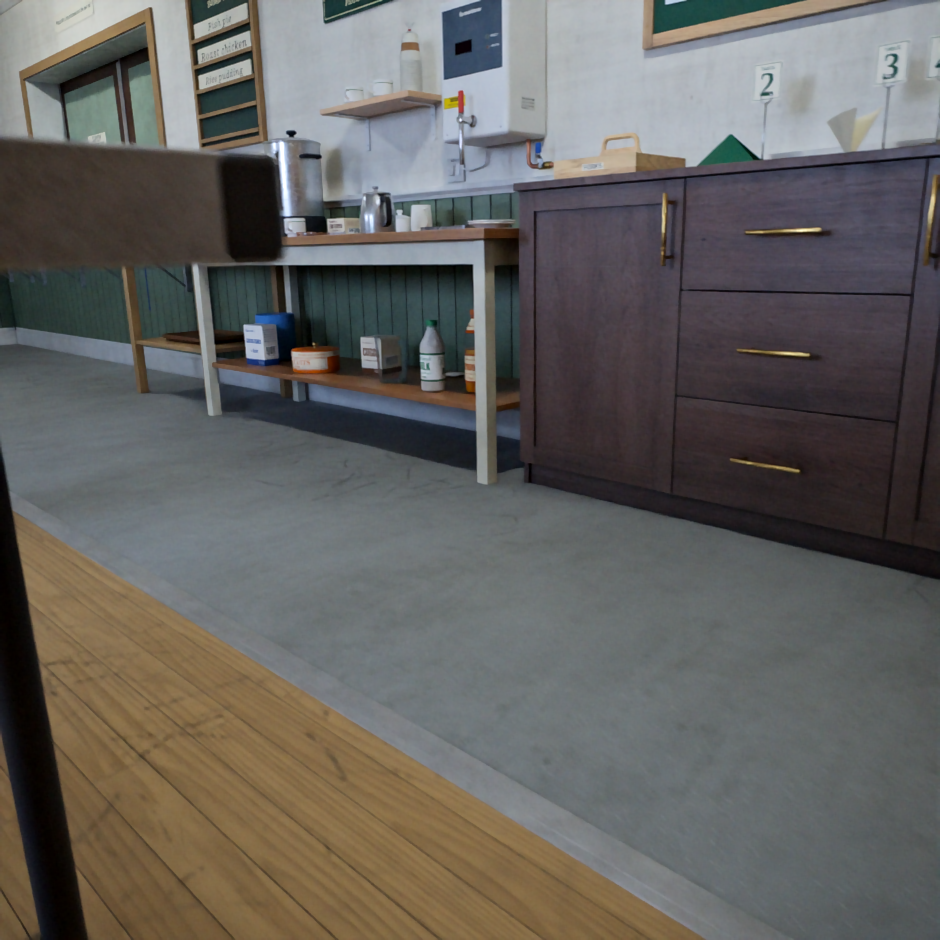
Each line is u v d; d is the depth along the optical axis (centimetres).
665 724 122.6
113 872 95.3
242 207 31.4
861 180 165.4
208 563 190.5
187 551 198.5
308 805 106.2
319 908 89.5
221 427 340.3
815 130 213.9
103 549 200.3
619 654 144.0
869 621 154.4
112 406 393.4
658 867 94.1
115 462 285.9
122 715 128.0
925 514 170.3
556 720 124.3
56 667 143.4
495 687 134.0
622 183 204.2
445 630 154.5
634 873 93.2
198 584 178.4
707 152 235.8
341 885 92.7
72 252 27.4
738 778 109.8
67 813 105.6
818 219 172.8
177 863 96.5
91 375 498.6
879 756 113.8
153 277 495.7
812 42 210.1
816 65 210.5
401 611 163.0
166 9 426.0
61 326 619.5
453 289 318.3
